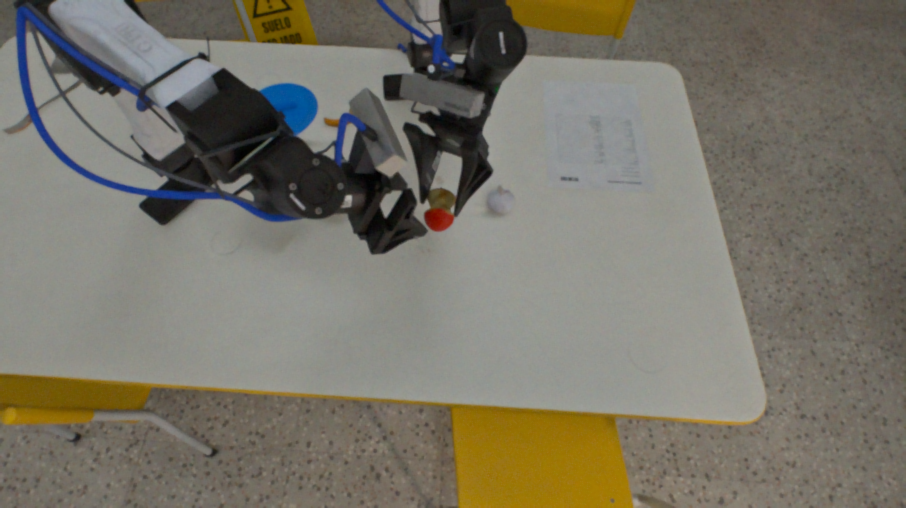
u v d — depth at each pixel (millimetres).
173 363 725
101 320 758
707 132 1738
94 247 822
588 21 1209
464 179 567
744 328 760
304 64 1048
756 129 1747
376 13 2053
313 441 1217
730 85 1858
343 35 1981
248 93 416
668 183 898
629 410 697
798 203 1589
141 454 1199
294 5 1674
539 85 1022
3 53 1058
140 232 837
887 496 1166
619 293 788
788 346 1349
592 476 872
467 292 787
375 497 1157
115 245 824
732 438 1229
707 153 1690
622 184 895
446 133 532
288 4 1664
